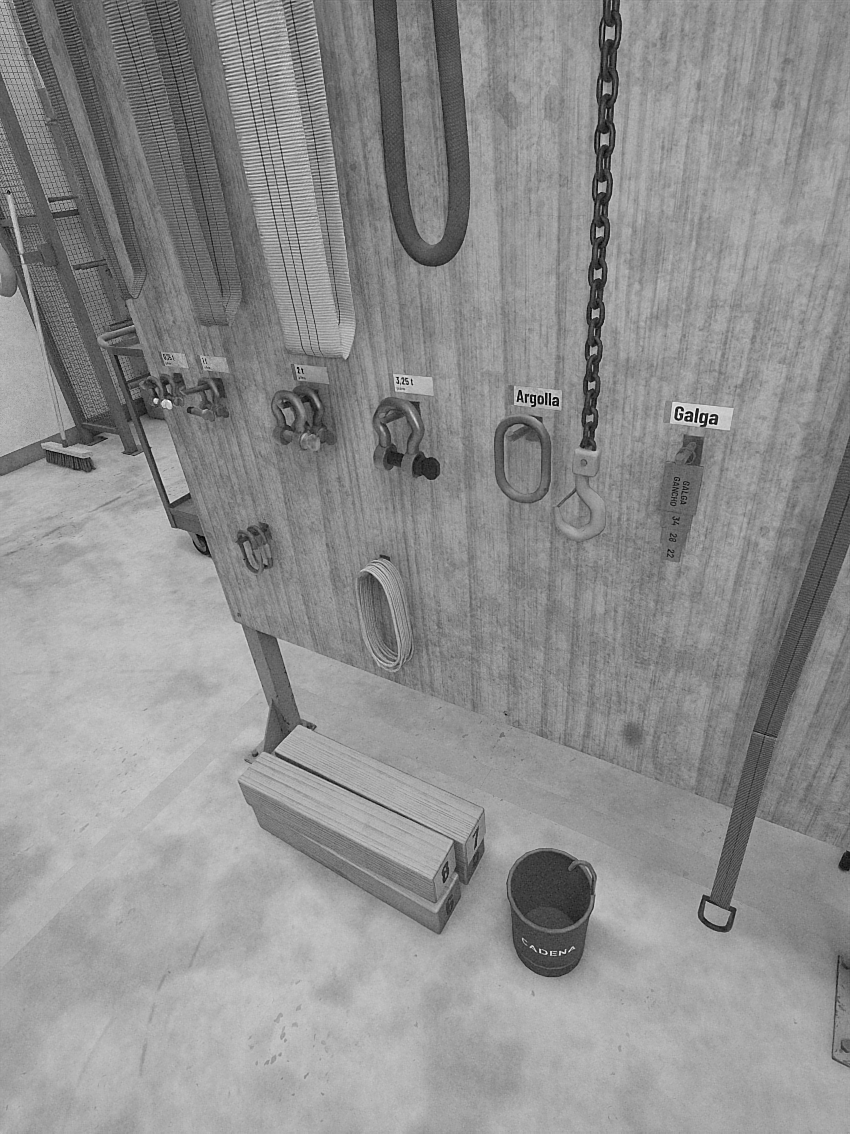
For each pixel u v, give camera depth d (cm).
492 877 131.2
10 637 216.3
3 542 276.0
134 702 184.3
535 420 72.9
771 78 50.0
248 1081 104.8
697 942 117.1
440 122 64.8
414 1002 112.9
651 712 92.7
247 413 104.2
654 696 90.8
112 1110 102.7
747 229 56.2
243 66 63.1
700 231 58.1
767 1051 102.1
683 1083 99.6
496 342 74.6
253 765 138.9
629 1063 102.5
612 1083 100.5
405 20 61.4
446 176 67.4
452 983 115.0
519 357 74.1
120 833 147.4
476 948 119.7
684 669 85.5
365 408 90.5
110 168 87.2
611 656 91.0
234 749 166.2
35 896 135.7
